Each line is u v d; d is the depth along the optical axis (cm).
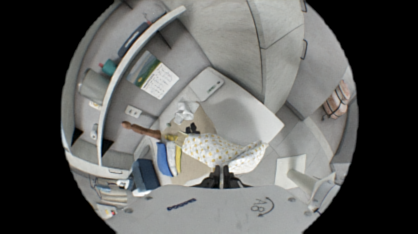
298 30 13.5
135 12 11.9
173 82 57.7
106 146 42.1
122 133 56.4
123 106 45.4
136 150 75.8
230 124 40.9
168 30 31.8
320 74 26.8
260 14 8.1
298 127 84.6
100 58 16.0
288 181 66.2
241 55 27.0
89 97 13.9
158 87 53.8
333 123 44.7
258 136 33.5
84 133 23.2
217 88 49.5
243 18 11.8
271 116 33.3
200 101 53.7
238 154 19.3
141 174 39.4
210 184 7.1
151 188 38.2
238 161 15.0
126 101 45.0
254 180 90.8
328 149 42.3
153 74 45.9
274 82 32.2
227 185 7.7
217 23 19.3
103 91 19.6
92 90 14.1
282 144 90.4
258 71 26.6
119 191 72.3
